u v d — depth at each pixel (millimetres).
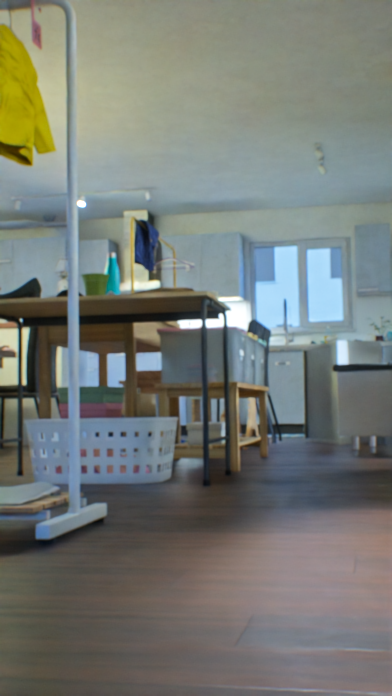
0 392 6268
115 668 989
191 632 1141
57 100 6212
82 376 7906
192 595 1365
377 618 1200
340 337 9486
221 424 4112
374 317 9431
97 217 10010
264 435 5049
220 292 9422
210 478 3601
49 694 903
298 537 1947
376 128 6962
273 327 9735
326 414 6792
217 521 2242
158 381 4998
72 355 2120
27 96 2247
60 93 6076
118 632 1147
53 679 953
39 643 1101
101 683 936
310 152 7587
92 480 3437
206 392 3289
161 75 5778
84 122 6695
